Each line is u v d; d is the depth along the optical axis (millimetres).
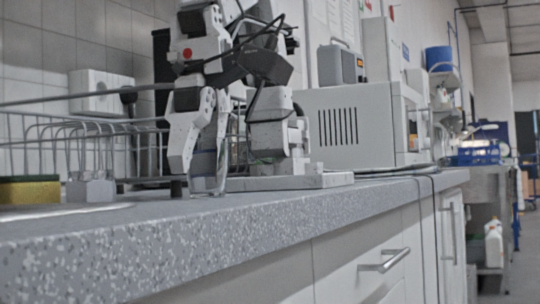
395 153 1895
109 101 1269
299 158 878
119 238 310
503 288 4727
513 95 21492
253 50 645
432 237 1607
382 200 878
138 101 1459
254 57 643
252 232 461
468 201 4656
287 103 837
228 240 423
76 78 1222
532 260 5943
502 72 12500
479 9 9830
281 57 639
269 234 490
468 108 11026
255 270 562
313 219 592
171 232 356
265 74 641
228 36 681
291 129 872
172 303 429
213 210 412
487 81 12597
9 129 873
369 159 1920
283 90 829
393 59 3688
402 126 1889
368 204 799
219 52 660
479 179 4627
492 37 12100
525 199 11726
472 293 3890
